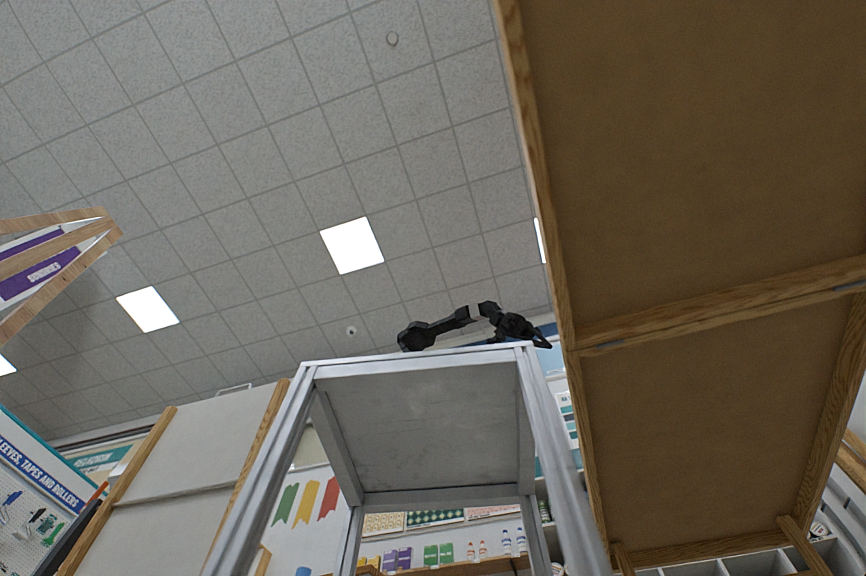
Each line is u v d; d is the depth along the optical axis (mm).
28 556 3025
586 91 514
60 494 3366
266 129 3795
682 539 1075
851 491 2122
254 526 493
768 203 586
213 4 3287
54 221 1169
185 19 3343
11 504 3027
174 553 1139
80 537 1260
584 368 758
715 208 592
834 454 823
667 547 1094
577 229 613
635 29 478
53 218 1169
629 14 470
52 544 3218
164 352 5258
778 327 703
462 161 3924
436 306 4809
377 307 4829
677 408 811
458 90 3599
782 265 639
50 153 3934
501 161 3919
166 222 4301
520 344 738
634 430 847
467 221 4247
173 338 5132
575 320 701
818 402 798
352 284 4669
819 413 815
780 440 860
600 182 575
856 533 1949
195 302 4836
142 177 4050
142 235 4383
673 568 1926
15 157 3957
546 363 4193
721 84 506
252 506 509
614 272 650
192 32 3392
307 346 5159
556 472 496
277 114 3725
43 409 5885
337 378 731
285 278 4641
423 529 3031
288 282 4669
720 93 512
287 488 3836
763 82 504
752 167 560
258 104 3682
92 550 1241
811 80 501
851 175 562
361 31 3374
